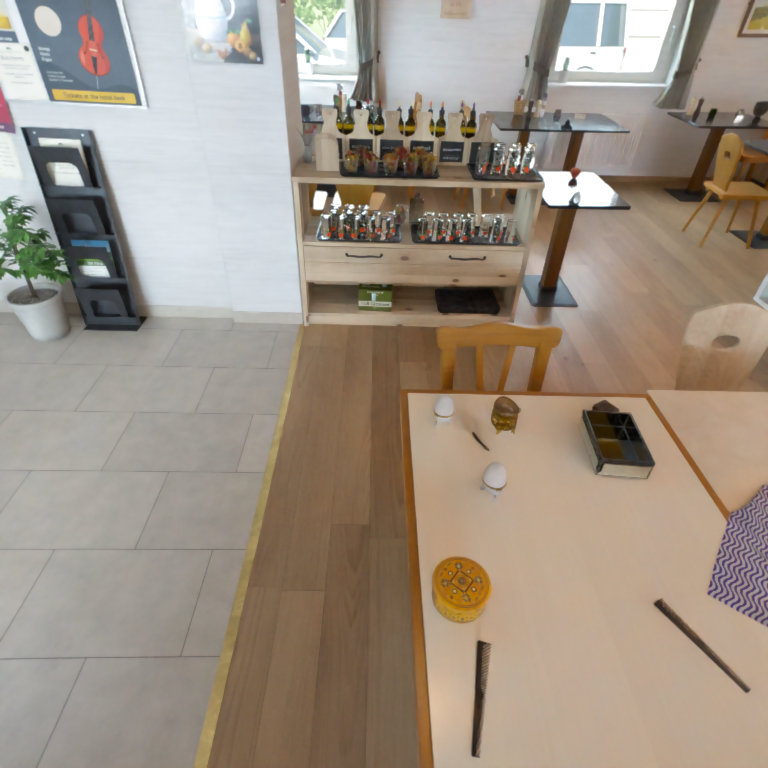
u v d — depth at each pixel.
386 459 2.403
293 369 2.938
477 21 5.074
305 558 1.979
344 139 2.918
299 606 1.827
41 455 2.364
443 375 1.760
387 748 1.503
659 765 0.851
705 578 1.119
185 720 1.545
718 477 1.370
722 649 1.001
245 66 2.460
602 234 4.719
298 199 2.813
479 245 2.999
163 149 2.733
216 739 1.510
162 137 2.697
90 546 1.998
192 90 2.523
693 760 0.858
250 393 2.759
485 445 1.418
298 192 2.790
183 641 1.723
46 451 2.384
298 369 2.943
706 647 1.003
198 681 1.629
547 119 5.042
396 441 2.500
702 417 1.562
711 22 5.015
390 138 2.916
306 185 3.089
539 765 0.843
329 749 1.497
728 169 4.232
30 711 1.559
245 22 2.338
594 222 4.958
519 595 1.071
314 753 1.488
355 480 2.296
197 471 2.312
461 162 2.997
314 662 1.681
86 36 2.422
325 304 3.356
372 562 1.973
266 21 2.354
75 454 2.374
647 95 5.485
